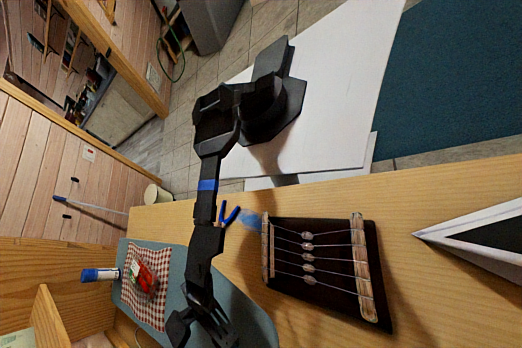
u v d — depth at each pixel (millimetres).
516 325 283
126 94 2400
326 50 519
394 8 458
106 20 1753
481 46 877
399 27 1025
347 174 982
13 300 674
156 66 2317
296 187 436
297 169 493
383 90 993
